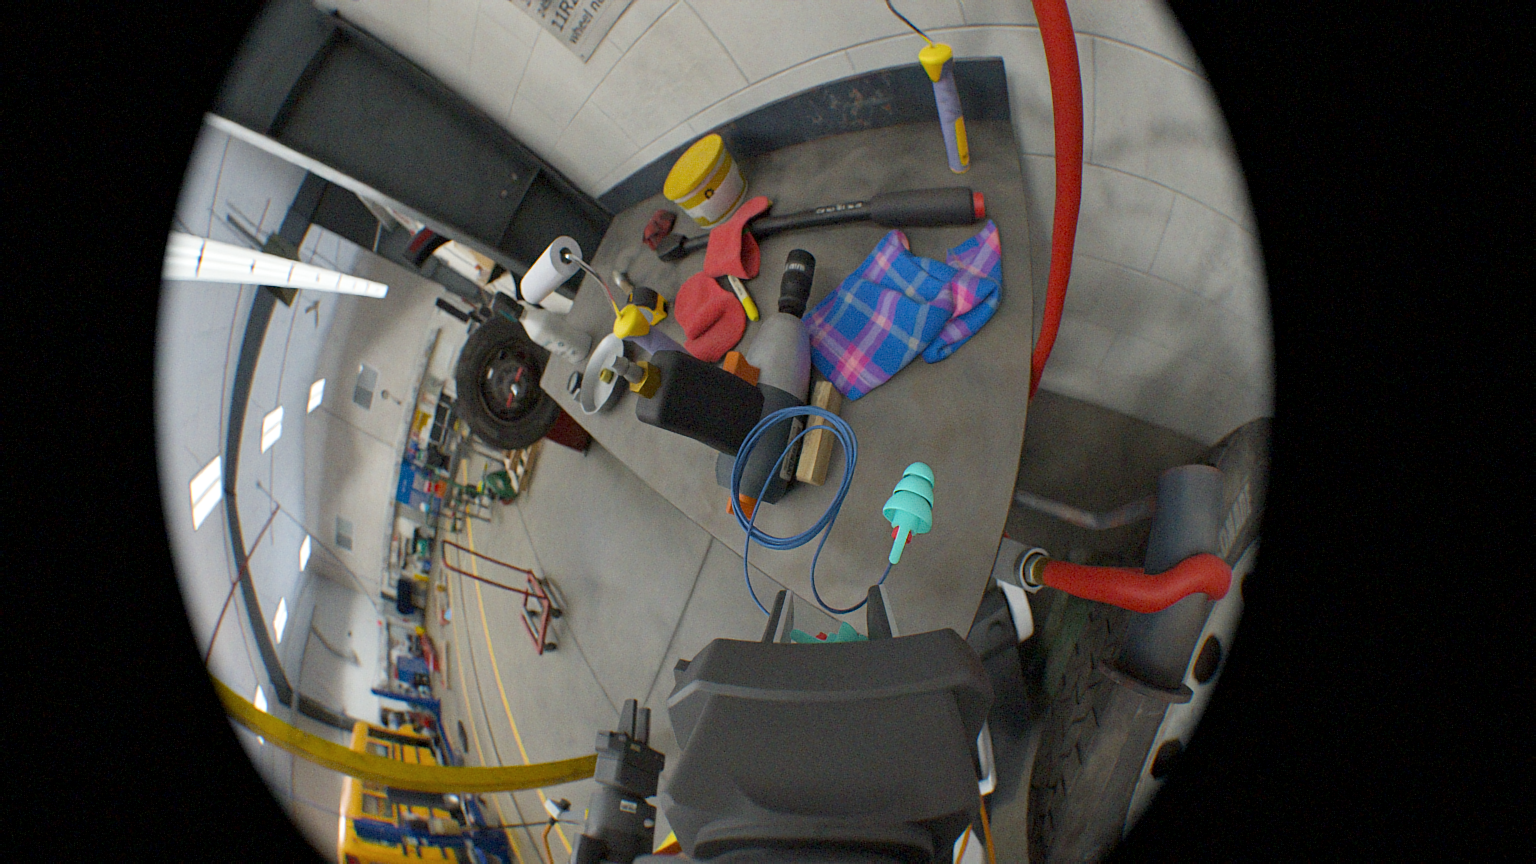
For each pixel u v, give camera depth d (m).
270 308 1.899
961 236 0.276
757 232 0.468
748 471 0.285
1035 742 0.322
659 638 1.422
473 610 3.658
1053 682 0.339
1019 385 0.203
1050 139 0.231
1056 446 0.644
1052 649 0.422
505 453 3.426
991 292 0.224
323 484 6.304
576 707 1.608
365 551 7.827
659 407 0.215
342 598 6.141
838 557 0.272
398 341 8.795
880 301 0.305
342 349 6.858
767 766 0.055
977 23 0.183
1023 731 0.323
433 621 7.158
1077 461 0.573
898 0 0.226
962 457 0.226
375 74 0.395
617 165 0.875
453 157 0.749
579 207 1.127
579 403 0.724
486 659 2.882
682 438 0.460
